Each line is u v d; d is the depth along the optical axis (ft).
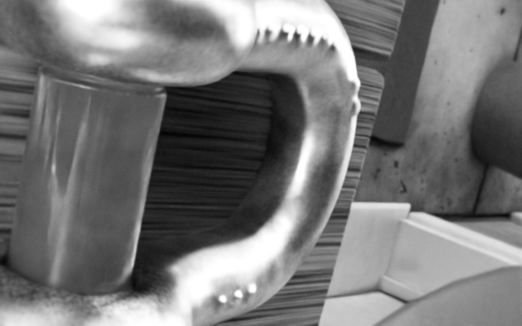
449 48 6.346
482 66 6.771
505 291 0.169
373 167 6.044
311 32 0.542
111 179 0.426
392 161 6.196
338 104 0.606
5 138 0.491
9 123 0.491
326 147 0.618
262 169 0.636
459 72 6.538
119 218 0.435
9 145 0.495
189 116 0.592
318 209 0.623
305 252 0.620
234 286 0.553
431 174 6.639
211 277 0.535
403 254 6.439
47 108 0.422
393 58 5.829
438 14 6.121
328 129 0.613
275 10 0.508
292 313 0.739
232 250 0.564
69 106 0.416
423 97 6.265
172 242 0.541
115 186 0.428
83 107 0.415
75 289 0.432
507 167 6.849
